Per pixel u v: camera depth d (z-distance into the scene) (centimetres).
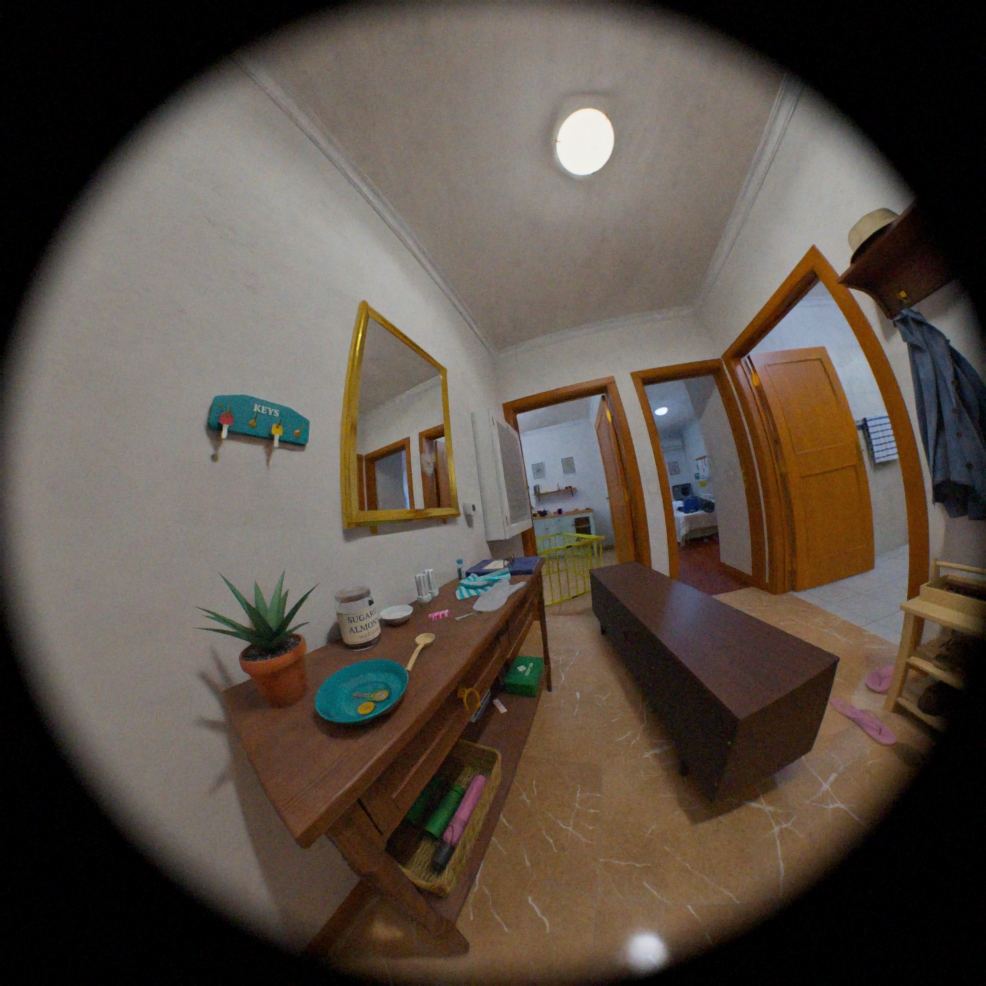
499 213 75.4
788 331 97.8
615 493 212.0
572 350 181.2
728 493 160.0
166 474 16.1
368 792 11.3
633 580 117.9
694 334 137.8
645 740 50.4
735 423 130.8
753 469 119.5
